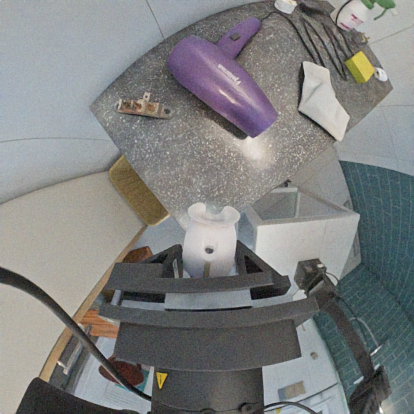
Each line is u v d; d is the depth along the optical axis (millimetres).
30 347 89
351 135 741
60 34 64
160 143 277
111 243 475
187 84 199
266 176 288
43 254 253
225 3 159
